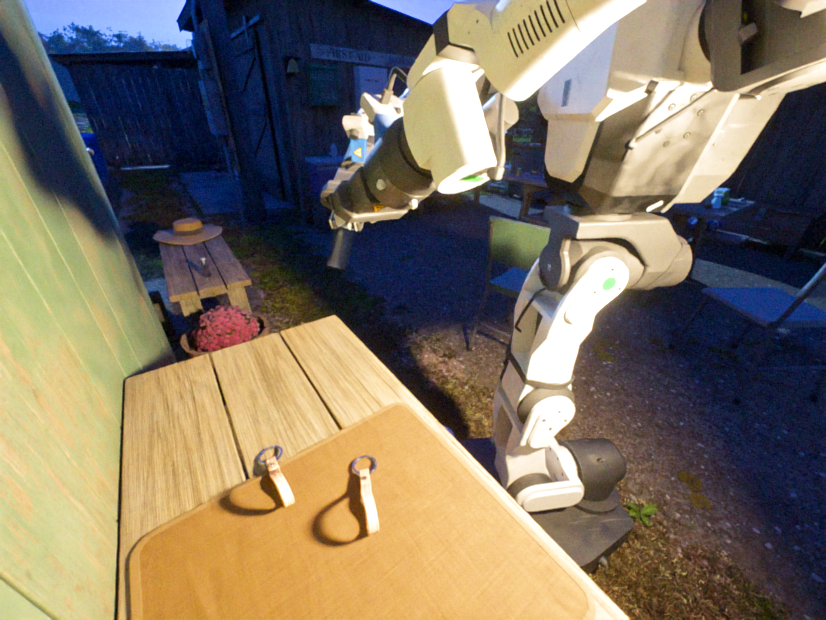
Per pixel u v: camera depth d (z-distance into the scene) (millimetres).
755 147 3835
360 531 355
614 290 640
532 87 267
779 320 1542
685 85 440
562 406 777
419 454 437
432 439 458
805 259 3586
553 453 1059
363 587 313
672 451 1466
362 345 644
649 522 1188
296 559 331
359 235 3950
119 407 491
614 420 1609
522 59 243
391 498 386
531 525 367
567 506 1078
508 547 345
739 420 1628
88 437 364
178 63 8736
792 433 1567
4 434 237
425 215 4805
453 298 2645
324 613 296
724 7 347
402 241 3800
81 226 613
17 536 218
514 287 1829
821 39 303
